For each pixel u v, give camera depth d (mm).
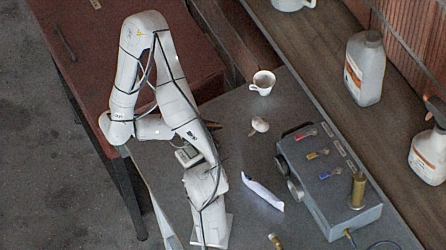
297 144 2570
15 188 3669
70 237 3540
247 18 3168
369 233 2525
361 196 2407
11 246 3534
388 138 2085
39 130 3810
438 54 1959
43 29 2946
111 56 2872
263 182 2629
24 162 3731
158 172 2666
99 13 2968
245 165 2662
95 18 2958
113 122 2381
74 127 3808
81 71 2848
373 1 2140
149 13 2259
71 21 2957
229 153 2686
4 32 4098
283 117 2742
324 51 2225
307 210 2574
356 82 2074
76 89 2813
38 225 3575
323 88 2168
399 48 2127
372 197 2468
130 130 2415
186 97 2209
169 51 2279
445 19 1857
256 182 2569
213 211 2357
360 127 2105
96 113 2762
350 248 2505
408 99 2138
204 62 2839
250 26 3179
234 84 3784
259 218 2569
